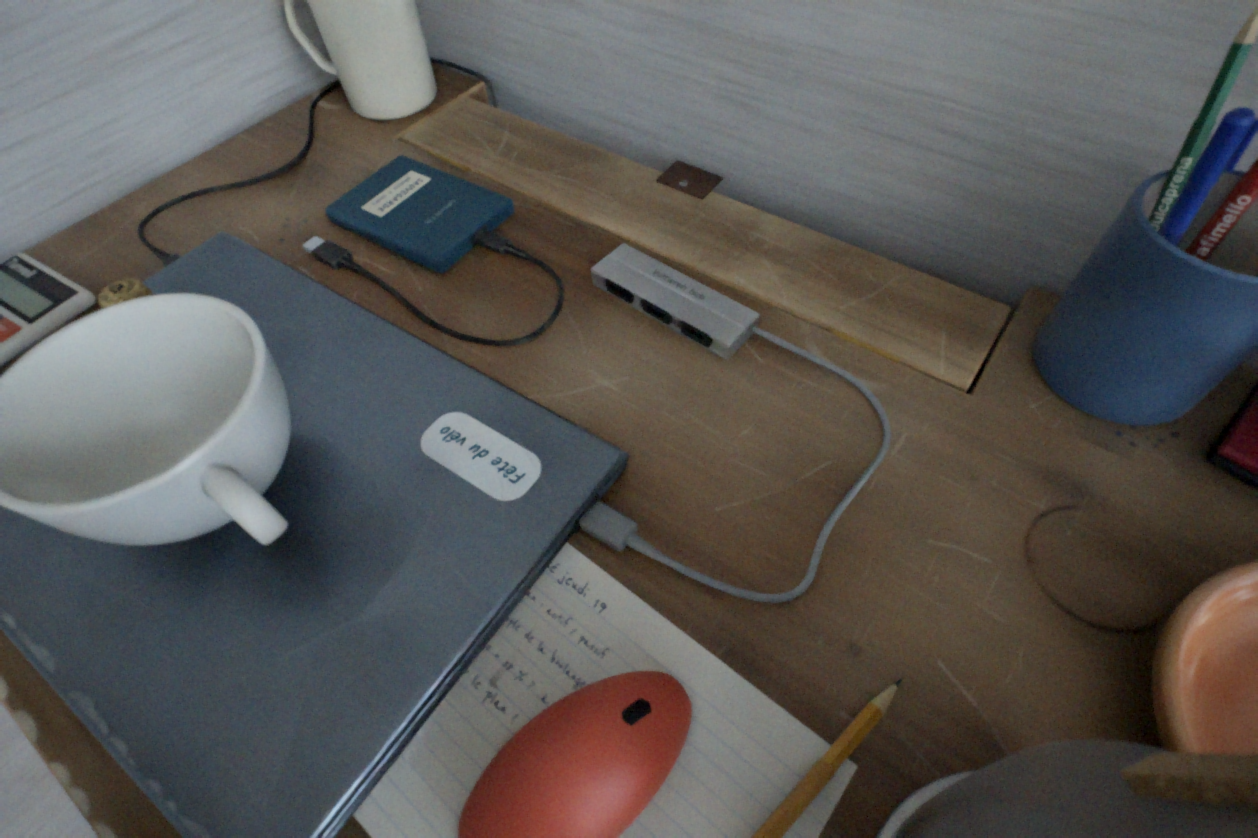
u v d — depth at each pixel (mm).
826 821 242
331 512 304
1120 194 358
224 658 267
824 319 390
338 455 323
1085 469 324
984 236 419
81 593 286
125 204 489
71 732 272
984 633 280
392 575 285
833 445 338
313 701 255
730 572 301
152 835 249
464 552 290
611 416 355
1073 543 301
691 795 249
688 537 312
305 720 251
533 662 281
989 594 289
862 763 253
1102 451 329
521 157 501
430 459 319
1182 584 288
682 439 344
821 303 397
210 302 286
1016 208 396
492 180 489
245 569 289
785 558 303
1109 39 317
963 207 415
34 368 274
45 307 408
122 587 287
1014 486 320
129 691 261
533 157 500
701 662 277
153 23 478
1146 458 326
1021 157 375
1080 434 336
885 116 406
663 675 260
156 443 315
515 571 283
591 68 519
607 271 403
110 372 299
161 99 504
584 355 382
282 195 487
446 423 331
